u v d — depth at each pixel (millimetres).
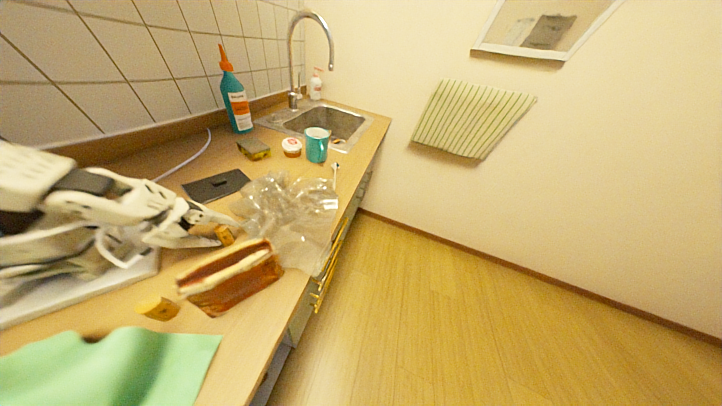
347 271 1267
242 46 674
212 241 319
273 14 756
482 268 1468
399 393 886
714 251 1039
